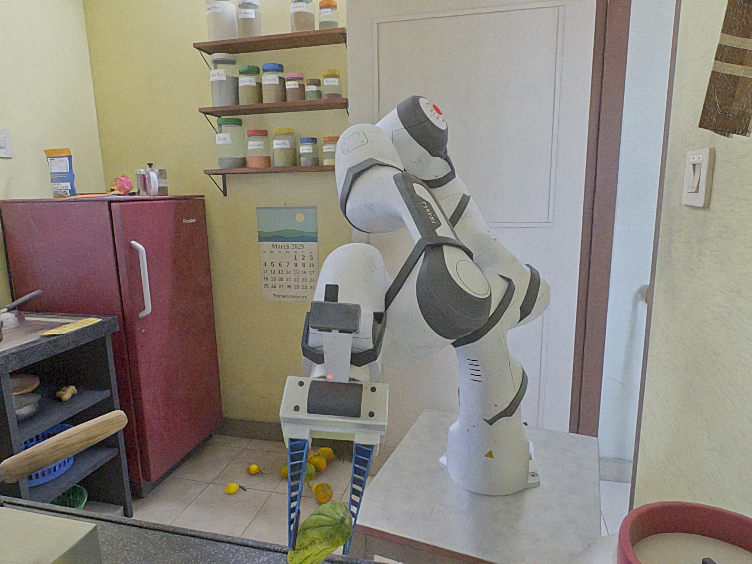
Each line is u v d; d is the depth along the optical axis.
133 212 1.825
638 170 1.866
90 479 1.933
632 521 0.349
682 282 0.823
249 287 2.379
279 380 2.438
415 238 0.607
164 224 1.998
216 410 2.418
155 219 1.944
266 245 2.308
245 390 2.500
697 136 0.779
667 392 0.877
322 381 0.493
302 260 2.276
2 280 1.972
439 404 2.037
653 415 0.949
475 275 0.556
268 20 2.106
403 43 1.794
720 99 0.552
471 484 0.870
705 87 0.754
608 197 1.770
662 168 0.944
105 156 2.439
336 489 2.094
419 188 0.663
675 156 0.873
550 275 1.841
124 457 1.888
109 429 0.588
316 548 0.400
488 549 0.730
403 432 2.097
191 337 2.200
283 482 2.151
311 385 0.485
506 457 0.857
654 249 0.976
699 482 0.733
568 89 1.707
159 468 2.013
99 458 1.793
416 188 0.659
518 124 1.763
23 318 1.724
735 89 0.550
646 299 1.928
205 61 2.127
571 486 0.878
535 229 1.821
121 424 0.599
